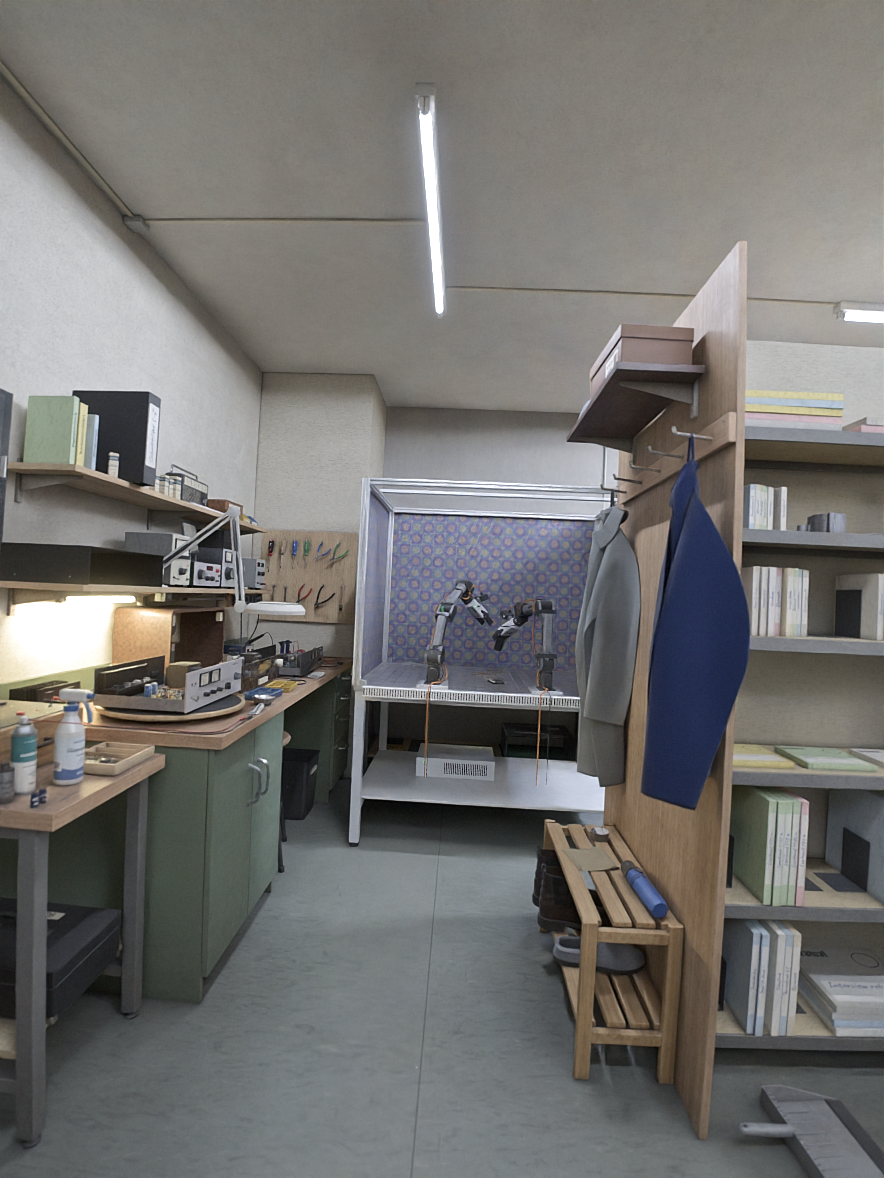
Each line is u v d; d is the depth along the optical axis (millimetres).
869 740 1731
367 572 2971
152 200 2103
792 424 1462
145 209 2157
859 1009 1420
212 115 1698
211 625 2736
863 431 1451
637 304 2720
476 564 3655
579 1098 1354
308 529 3778
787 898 1433
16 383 1717
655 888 1615
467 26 1387
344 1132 1236
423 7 1343
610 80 1520
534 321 2951
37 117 1705
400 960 1874
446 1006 1665
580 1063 1412
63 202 1857
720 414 1361
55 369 1883
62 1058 1378
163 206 2138
